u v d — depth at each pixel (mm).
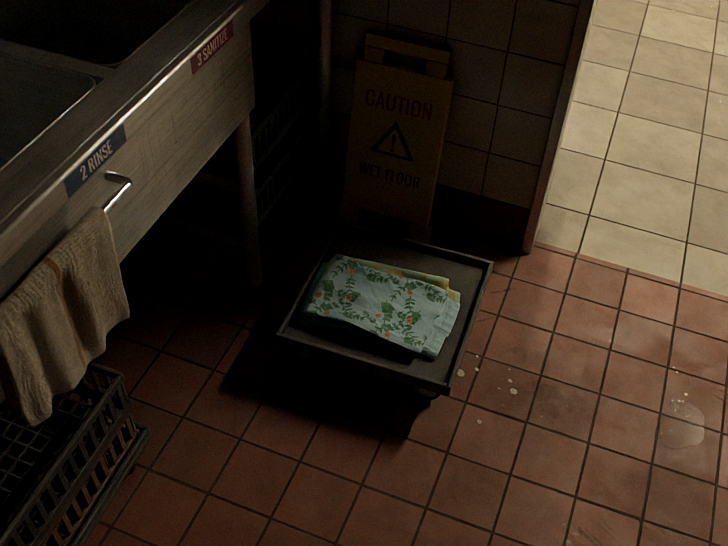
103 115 1213
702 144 2726
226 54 1509
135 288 2170
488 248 2327
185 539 1678
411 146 2136
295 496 1758
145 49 1349
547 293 2211
